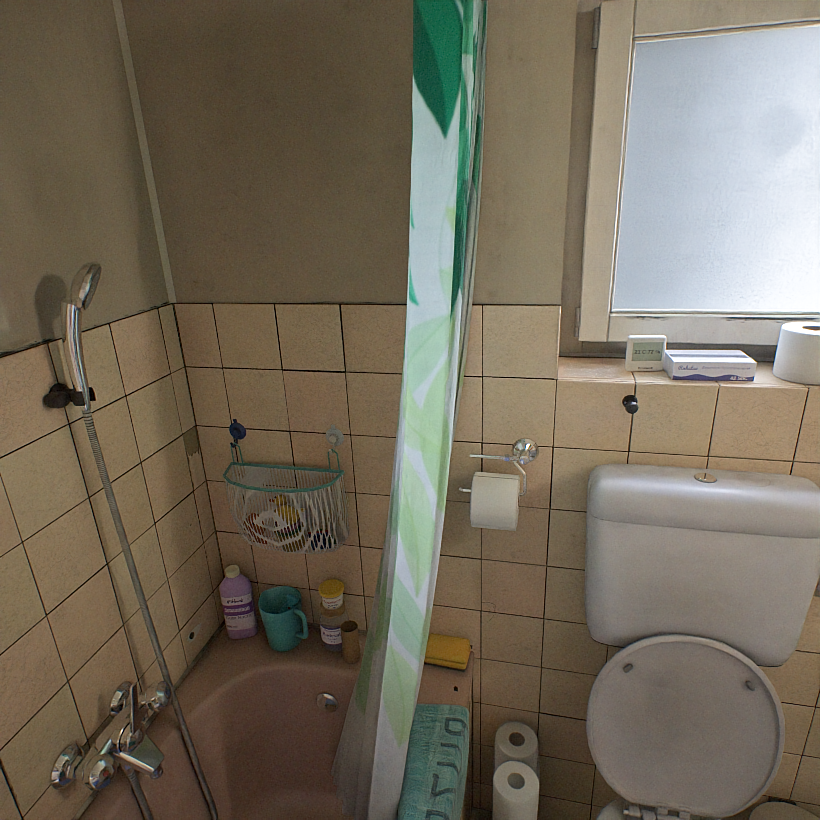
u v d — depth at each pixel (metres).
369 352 1.263
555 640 1.422
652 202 1.183
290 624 1.472
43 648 1.026
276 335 1.301
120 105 1.152
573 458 1.242
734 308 1.219
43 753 1.037
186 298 1.326
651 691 1.200
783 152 1.103
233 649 1.515
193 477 1.441
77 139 1.054
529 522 1.322
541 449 1.251
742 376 1.132
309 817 1.493
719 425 1.146
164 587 1.350
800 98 1.067
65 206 1.035
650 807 1.290
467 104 0.839
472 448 1.289
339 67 1.079
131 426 1.217
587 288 1.251
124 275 1.185
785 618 1.104
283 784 1.521
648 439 1.190
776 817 1.371
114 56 1.131
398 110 1.082
